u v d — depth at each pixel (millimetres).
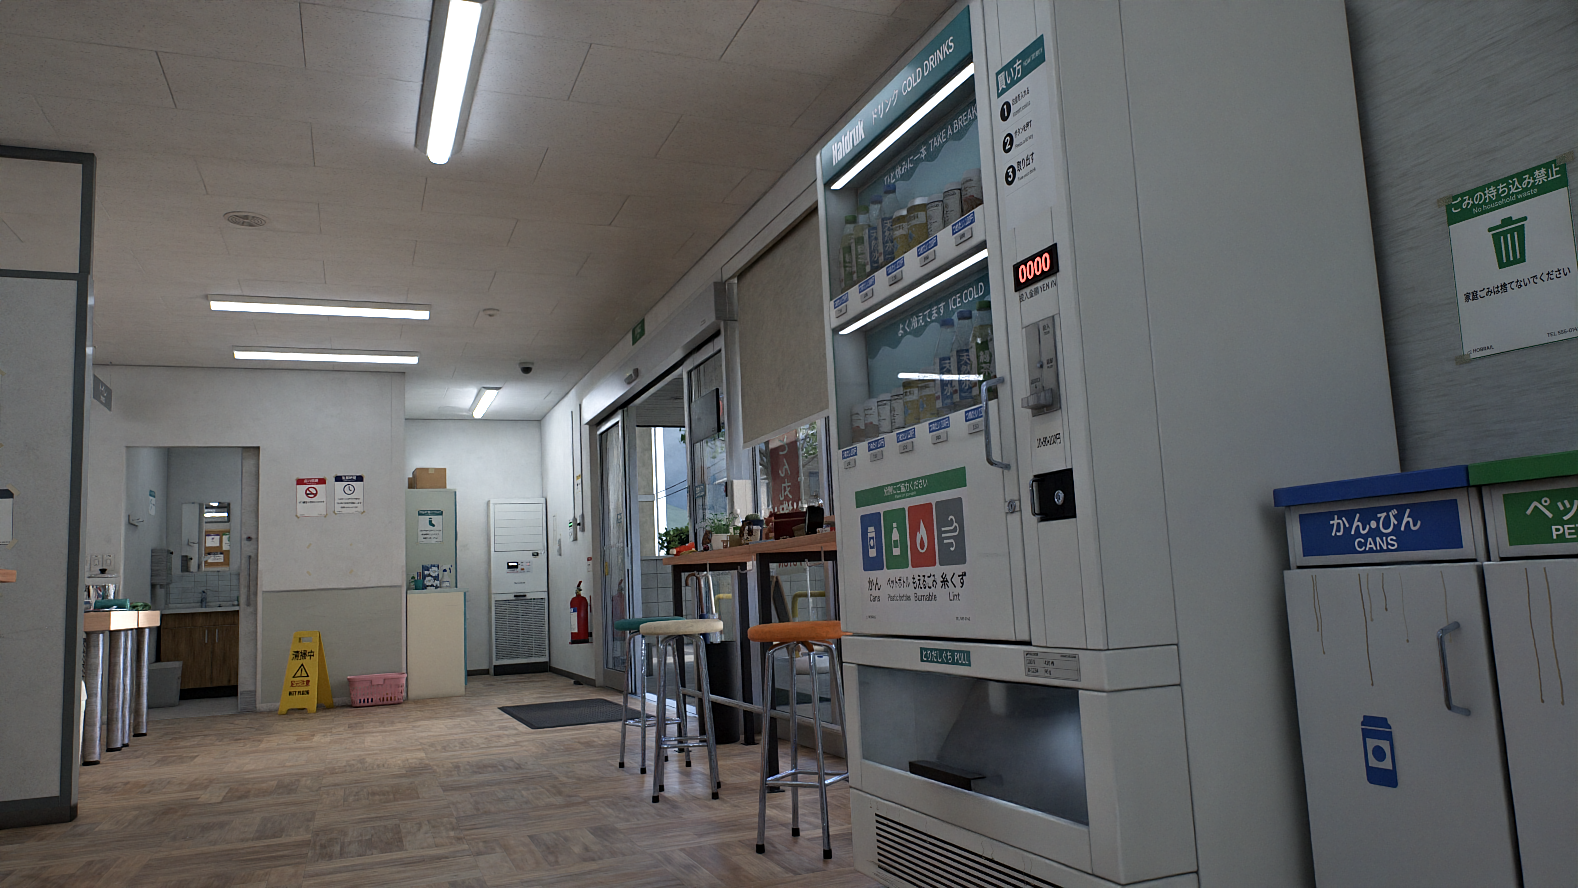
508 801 4009
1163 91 1902
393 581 8542
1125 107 1865
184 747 6140
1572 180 1744
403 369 8688
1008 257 1944
